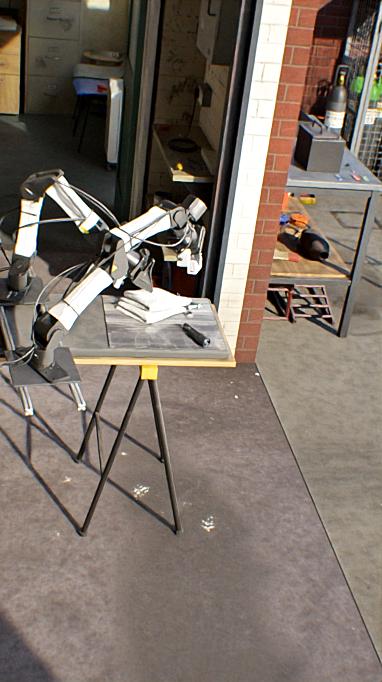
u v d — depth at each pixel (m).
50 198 5.837
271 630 2.723
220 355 2.746
